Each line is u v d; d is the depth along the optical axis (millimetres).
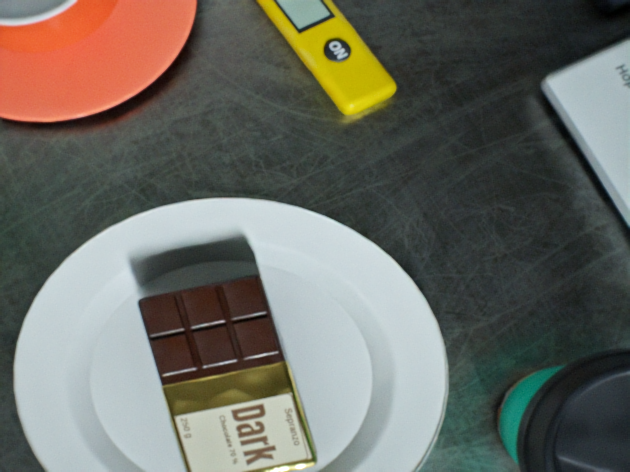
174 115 520
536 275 513
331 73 505
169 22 507
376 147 519
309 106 521
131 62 505
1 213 514
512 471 503
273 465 466
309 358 502
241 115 521
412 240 515
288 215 497
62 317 493
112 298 500
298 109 521
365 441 493
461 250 514
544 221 516
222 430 468
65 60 507
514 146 520
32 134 519
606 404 375
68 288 494
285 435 468
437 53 525
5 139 518
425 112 522
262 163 518
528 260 514
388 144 520
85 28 470
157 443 497
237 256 505
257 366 472
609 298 512
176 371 470
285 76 523
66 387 492
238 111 521
